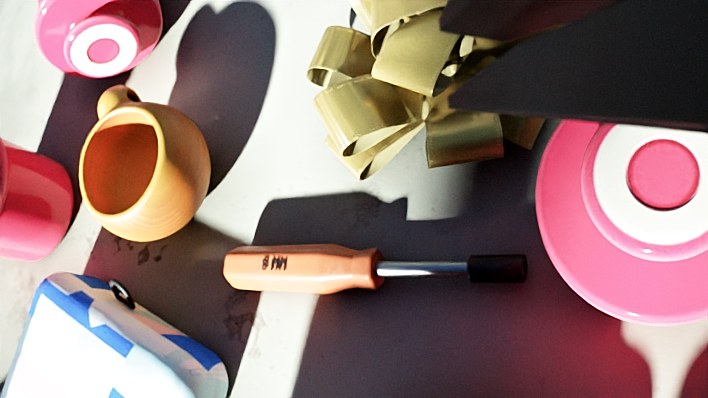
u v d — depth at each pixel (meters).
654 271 0.212
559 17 0.069
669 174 0.200
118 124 0.422
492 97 0.060
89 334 0.383
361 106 0.347
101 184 0.424
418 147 0.371
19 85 0.586
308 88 0.418
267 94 0.433
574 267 0.229
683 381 0.274
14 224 0.441
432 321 0.340
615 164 0.209
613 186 0.208
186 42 0.484
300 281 0.356
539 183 0.244
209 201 0.432
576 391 0.296
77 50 0.435
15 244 0.454
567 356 0.303
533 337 0.313
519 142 0.320
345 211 0.382
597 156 0.213
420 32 0.328
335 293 0.371
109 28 0.432
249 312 0.395
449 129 0.311
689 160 0.198
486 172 0.348
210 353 0.387
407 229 0.361
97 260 0.470
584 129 0.239
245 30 0.458
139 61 0.498
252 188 0.418
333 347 0.363
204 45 0.474
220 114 0.448
